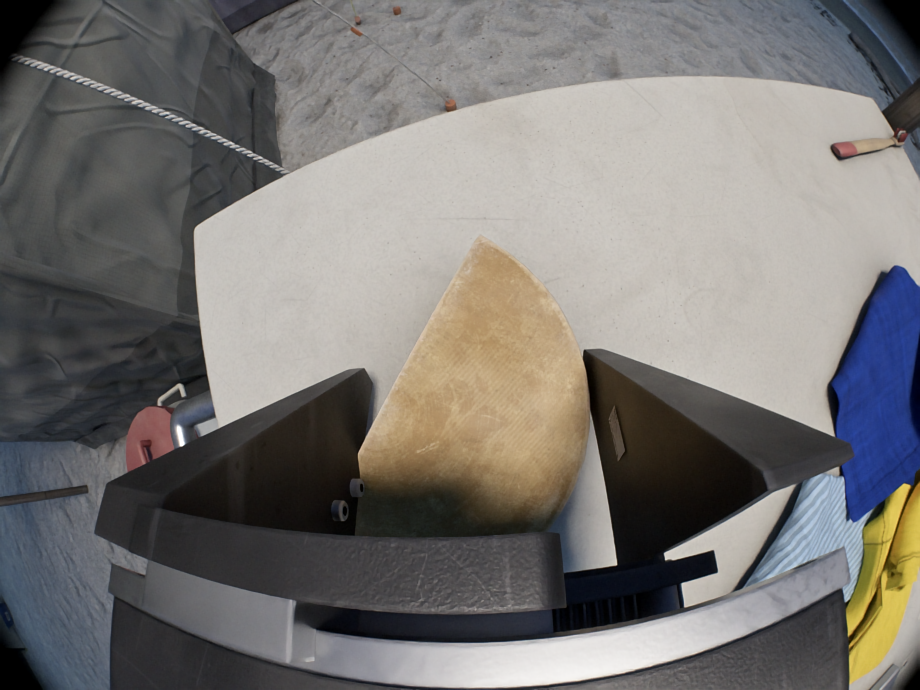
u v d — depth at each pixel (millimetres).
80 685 911
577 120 156
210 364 157
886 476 109
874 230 137
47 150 215
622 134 154
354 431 117
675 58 1017
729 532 131
